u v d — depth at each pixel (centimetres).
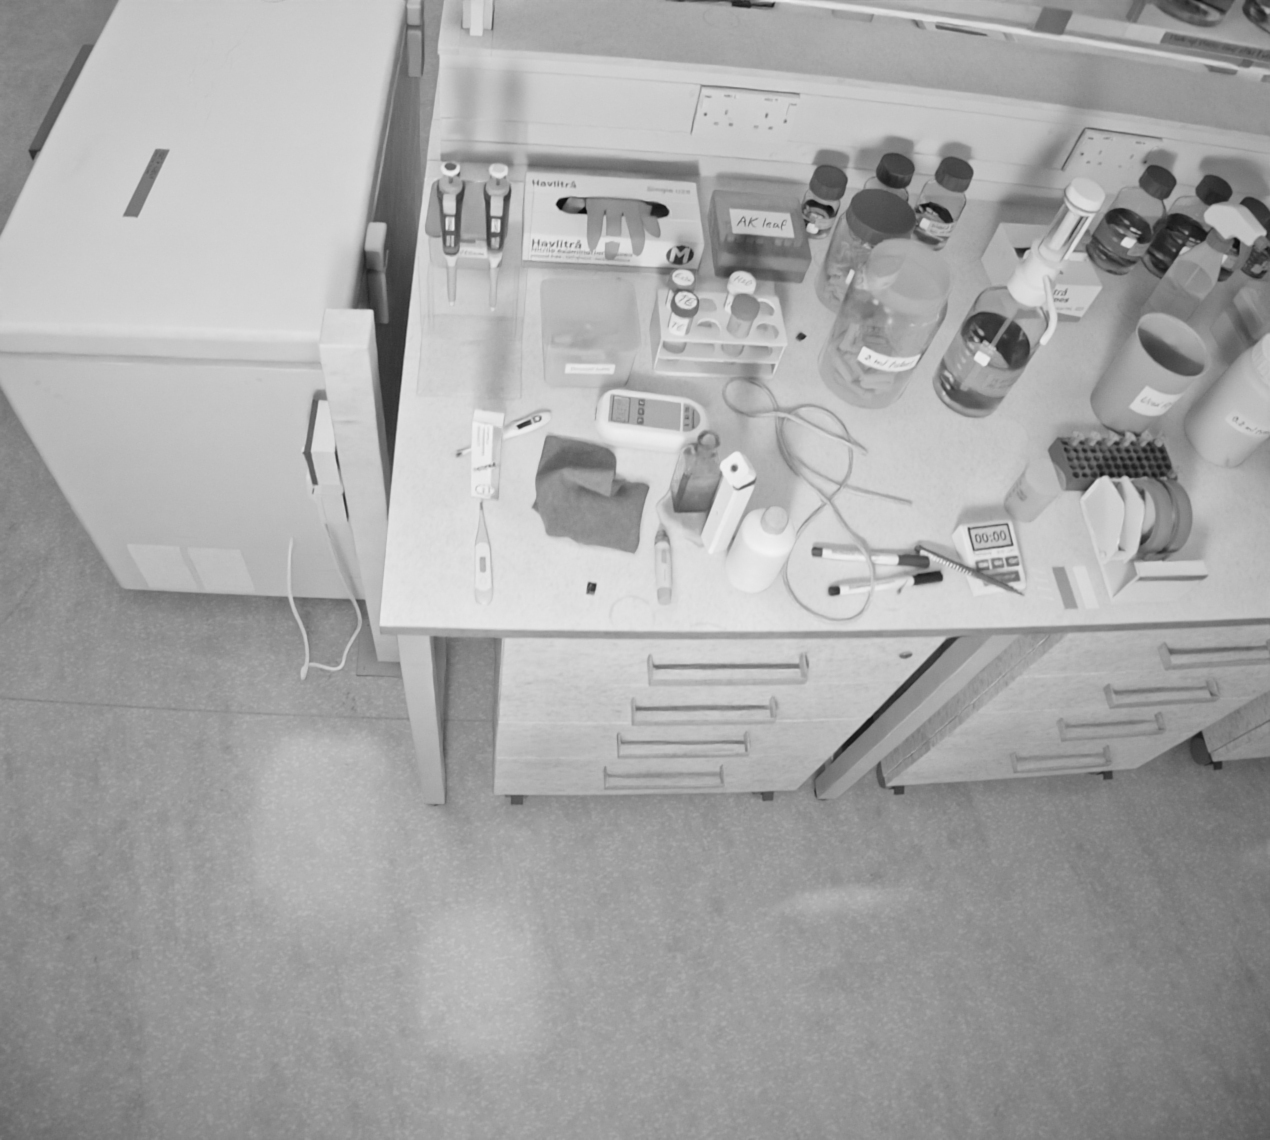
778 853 180.8
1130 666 137.4
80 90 158.7
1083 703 149.7
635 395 123.7
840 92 142.3
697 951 168.7
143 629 192.4
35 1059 145.1
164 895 163.4
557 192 139.1
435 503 115.2
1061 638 126.7
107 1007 151.3
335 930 164.1
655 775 166.7
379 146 158.9
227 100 160.3
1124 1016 166.8
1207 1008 168.6
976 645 127.5
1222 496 128.7
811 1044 160.7
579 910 171.1
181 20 172.9
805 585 114.1
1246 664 130.7
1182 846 187.4
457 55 135.3
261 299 135.5
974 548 116.3
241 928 162.1
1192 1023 166.8
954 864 182.1
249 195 147.4
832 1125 153.0
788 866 179.4
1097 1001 168.2
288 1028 153.5
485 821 178.9
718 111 143.6
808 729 150.0
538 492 114.9
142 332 130.5
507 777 164.7
